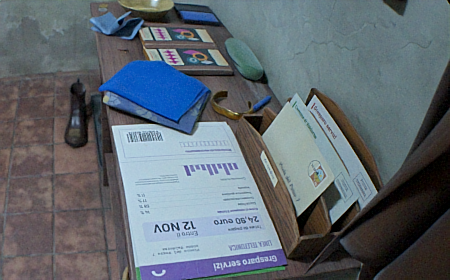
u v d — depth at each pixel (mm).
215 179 561
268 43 692
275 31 649
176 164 581
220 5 899
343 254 483
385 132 391
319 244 461
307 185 467
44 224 1500
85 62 2084
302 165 478
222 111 647
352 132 446
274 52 675
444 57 238
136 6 945
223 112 648
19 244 1450
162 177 565
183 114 626
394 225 226
